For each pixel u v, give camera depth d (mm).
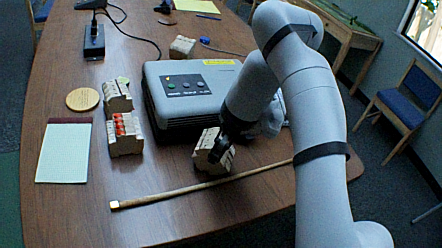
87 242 408
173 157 609
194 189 545
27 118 577
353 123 2270
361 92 2617
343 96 2616
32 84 675
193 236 475
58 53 822
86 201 470
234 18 1409
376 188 1692
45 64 761
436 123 1769
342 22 2056
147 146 615
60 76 731
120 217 466
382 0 2116
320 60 284
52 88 684
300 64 284
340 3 2660
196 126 617
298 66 285
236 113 445
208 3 1517
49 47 841
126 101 629
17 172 704
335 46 2876
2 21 2415
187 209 516
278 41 303
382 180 1770
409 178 1859
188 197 538
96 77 765
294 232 1321
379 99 1854
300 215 240
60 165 507
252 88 401
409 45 1946
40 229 392
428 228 1450
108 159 560
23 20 2494
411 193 1720
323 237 207
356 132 2171
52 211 429
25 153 502
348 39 2014
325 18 2218
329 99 261
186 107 586
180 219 496
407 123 1623
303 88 274
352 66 2688
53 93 669
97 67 804
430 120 1832
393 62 2166
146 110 705
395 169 1908
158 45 989
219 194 560
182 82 651
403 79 1966
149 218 481
